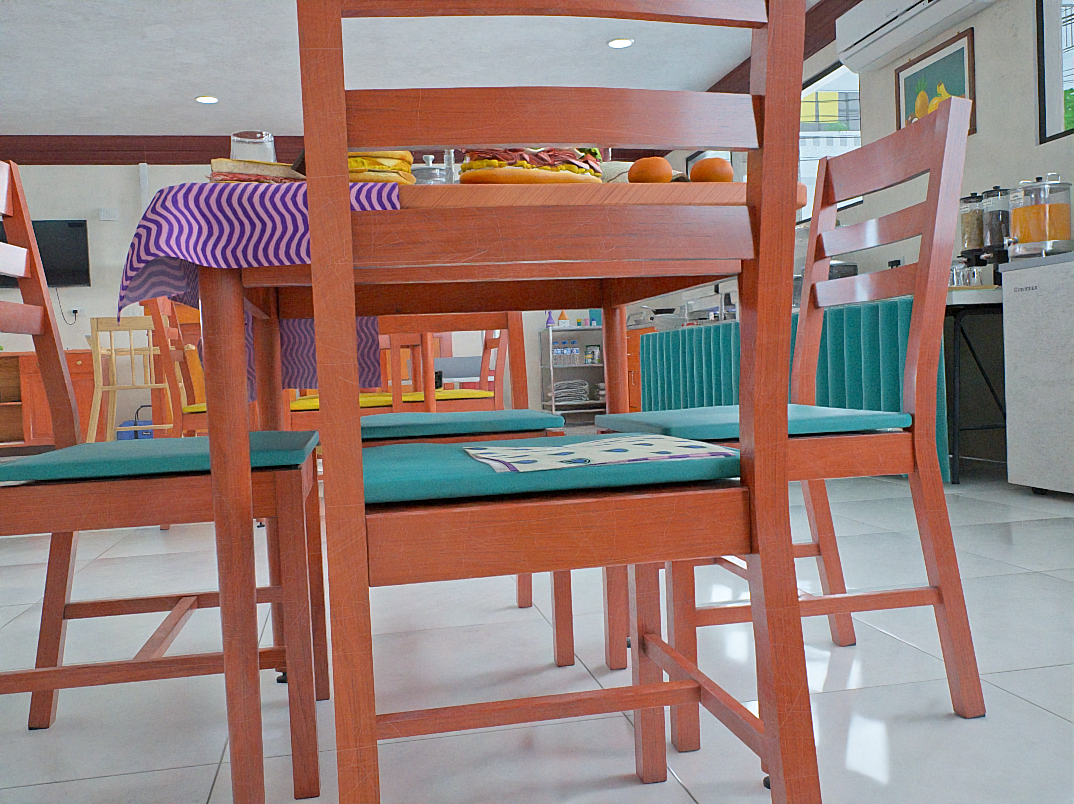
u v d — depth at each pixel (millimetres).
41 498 1173
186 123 7813
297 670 1225
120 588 2556
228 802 1232
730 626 1935
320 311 751
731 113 792
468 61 6558
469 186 1063
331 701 1596
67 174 8098
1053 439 3262
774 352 836
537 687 1619
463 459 971
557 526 826
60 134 7982
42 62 6202
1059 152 4013
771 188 806
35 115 7396
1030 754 1269
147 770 1345
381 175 1058
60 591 1525
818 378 4567
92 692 1699
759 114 800
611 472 855
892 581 2252
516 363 2083
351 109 734
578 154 1182
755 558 855
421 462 952
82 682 1188
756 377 838
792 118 798
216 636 2033
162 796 1258
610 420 1586
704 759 1298
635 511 839
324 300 750
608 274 1141
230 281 1049
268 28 5774
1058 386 3226
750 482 857
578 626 1984
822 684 1572
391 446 1096
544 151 1147
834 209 1741
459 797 1216
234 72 6572
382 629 2030
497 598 2257
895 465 1374
